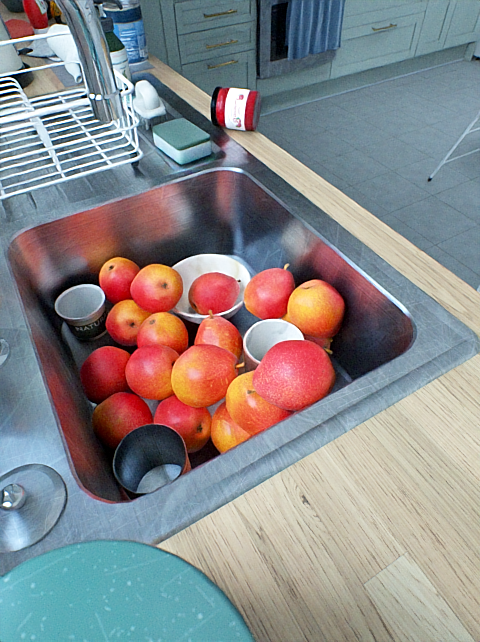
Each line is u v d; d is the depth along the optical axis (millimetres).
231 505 337
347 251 536
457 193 2228
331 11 2512
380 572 303
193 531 325
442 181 2309
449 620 284
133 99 855
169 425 501
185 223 719
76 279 680
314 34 2548
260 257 730
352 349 583
